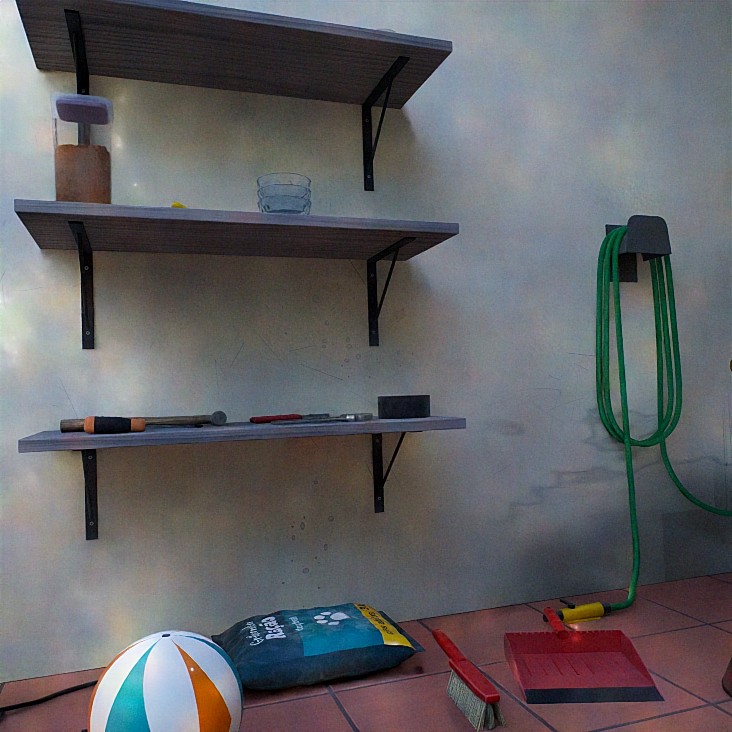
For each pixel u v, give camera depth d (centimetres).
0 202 137.8
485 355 172.4
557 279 180.3
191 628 146.7
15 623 135.8
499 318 174.1
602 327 184.3
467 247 171.9
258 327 153.9
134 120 146.9
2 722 117.9
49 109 141.5
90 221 119.2
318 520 156.7
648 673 124.9
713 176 199.1
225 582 149.4
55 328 140.2
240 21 125.2
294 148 158.2
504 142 176.6
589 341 182.8
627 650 135.7
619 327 175.5
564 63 183.6
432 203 169.2
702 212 197.2
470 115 173.7
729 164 201.3
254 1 156.5
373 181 163.7
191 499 147.7
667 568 188.3
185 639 95.1
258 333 153.8
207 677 90.9
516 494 173.8
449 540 167.2
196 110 151.3
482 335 172.3
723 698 118.2
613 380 184.8
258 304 154.1
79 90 133.6
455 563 167.5
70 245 137.3
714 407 195.9
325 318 159.1
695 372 194.1
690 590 179.3
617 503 183.7
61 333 140.6
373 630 132.5
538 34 181.3
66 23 124.0
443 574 166.3
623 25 190.6
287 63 141.8
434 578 165.5
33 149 140.2
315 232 132.8
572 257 182.1
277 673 123.0
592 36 187.0
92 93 144.3
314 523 156.3
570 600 174.2
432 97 170.3
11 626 135.5
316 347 158.1
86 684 130.9
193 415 148.5
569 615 157.4
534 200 178.9
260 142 155.7
